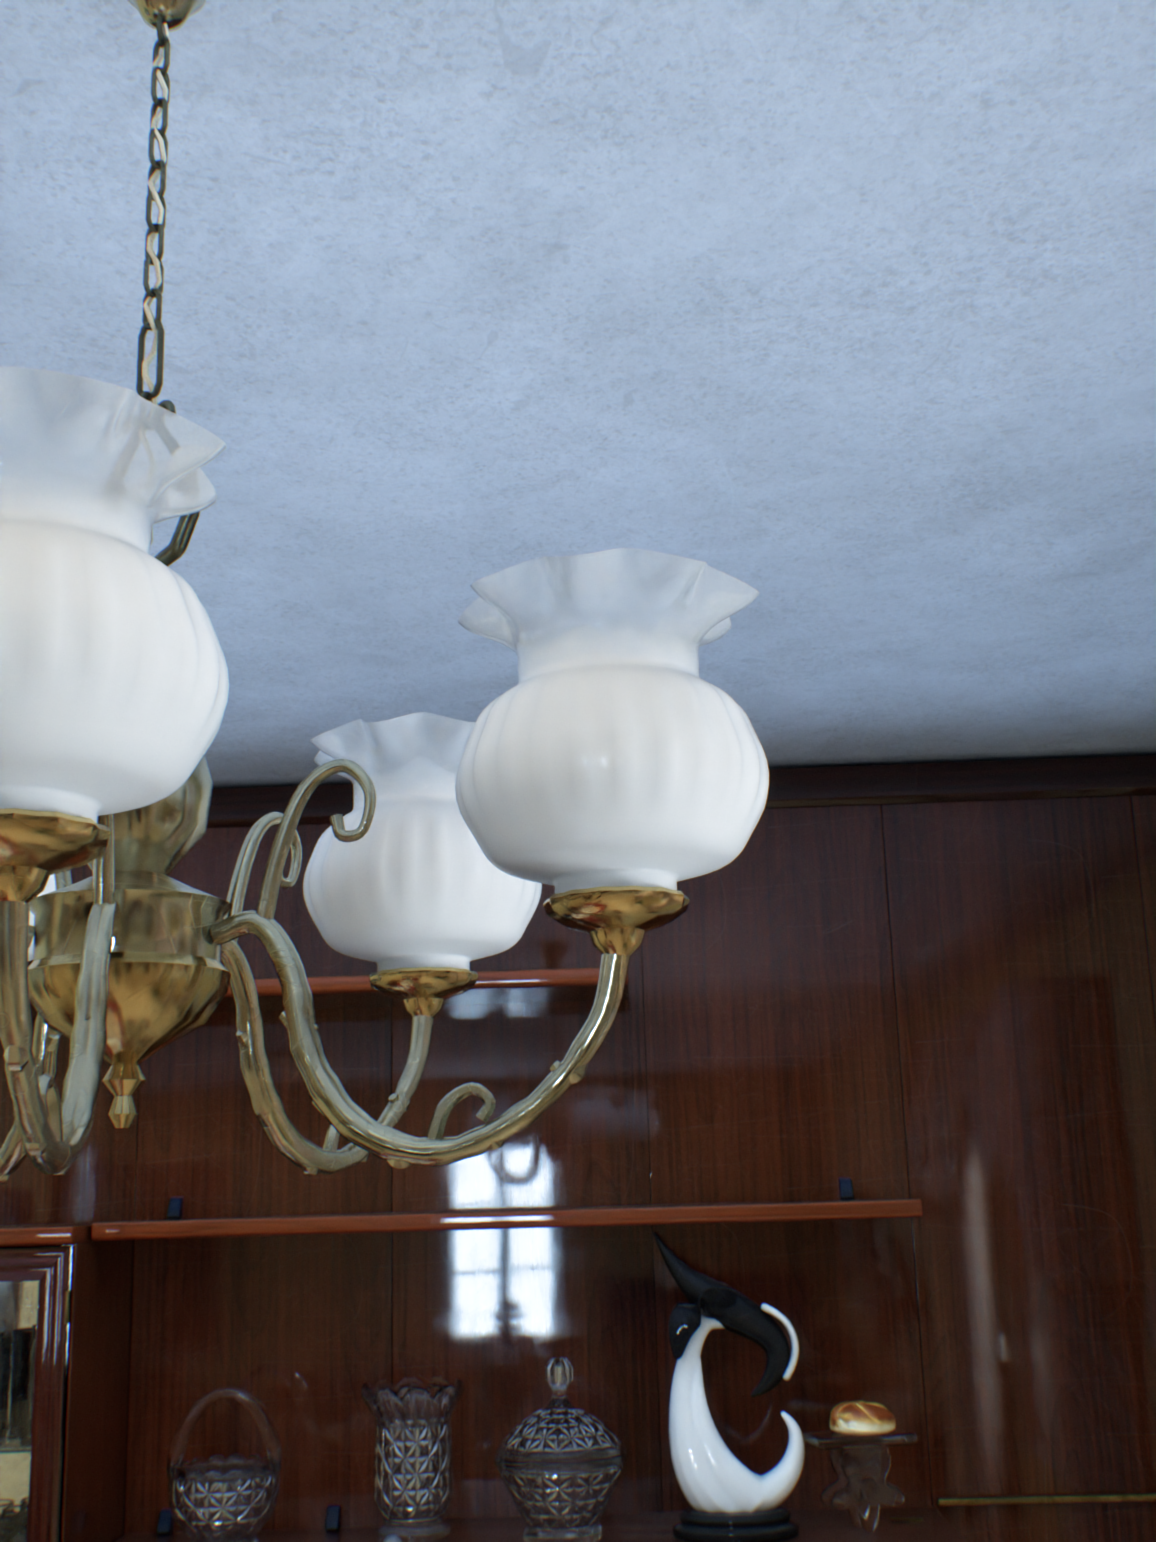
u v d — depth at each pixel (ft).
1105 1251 9.534
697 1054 9.882
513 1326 9.553
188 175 4.169
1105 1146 9.672
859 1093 9.795
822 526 6.528
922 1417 9.359
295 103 3.906
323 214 4.352
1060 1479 9.256
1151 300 4.902
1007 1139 9.701
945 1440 9.325
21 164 4.106
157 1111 9.915
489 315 4.879
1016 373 5.326
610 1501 9.312
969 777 10.180
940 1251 9.567
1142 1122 9.697
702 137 4.077
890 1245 9.585
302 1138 2.991
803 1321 9.503
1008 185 4.311
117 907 2.532
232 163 4.126
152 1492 9.409
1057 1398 9.357
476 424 5.572
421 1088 9.892
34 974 2.617
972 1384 9.390
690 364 5.206
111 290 4.686
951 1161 9.683
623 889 2.468
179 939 2.634
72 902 2.611
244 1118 9.887
